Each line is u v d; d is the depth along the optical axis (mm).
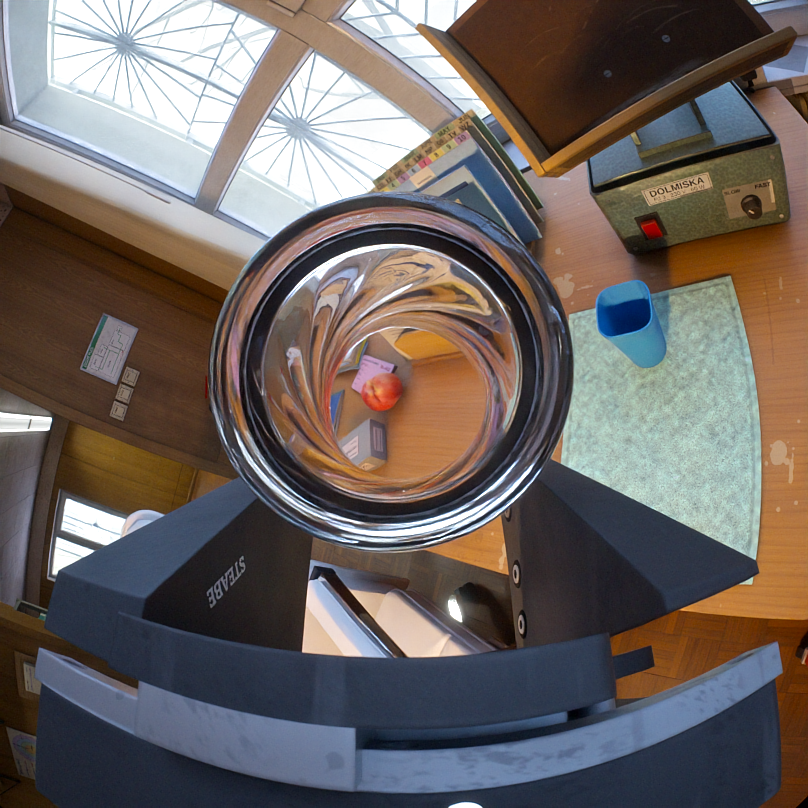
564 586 62
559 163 325
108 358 1540
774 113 247
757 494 238
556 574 67
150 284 1696
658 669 655
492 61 336
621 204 361
